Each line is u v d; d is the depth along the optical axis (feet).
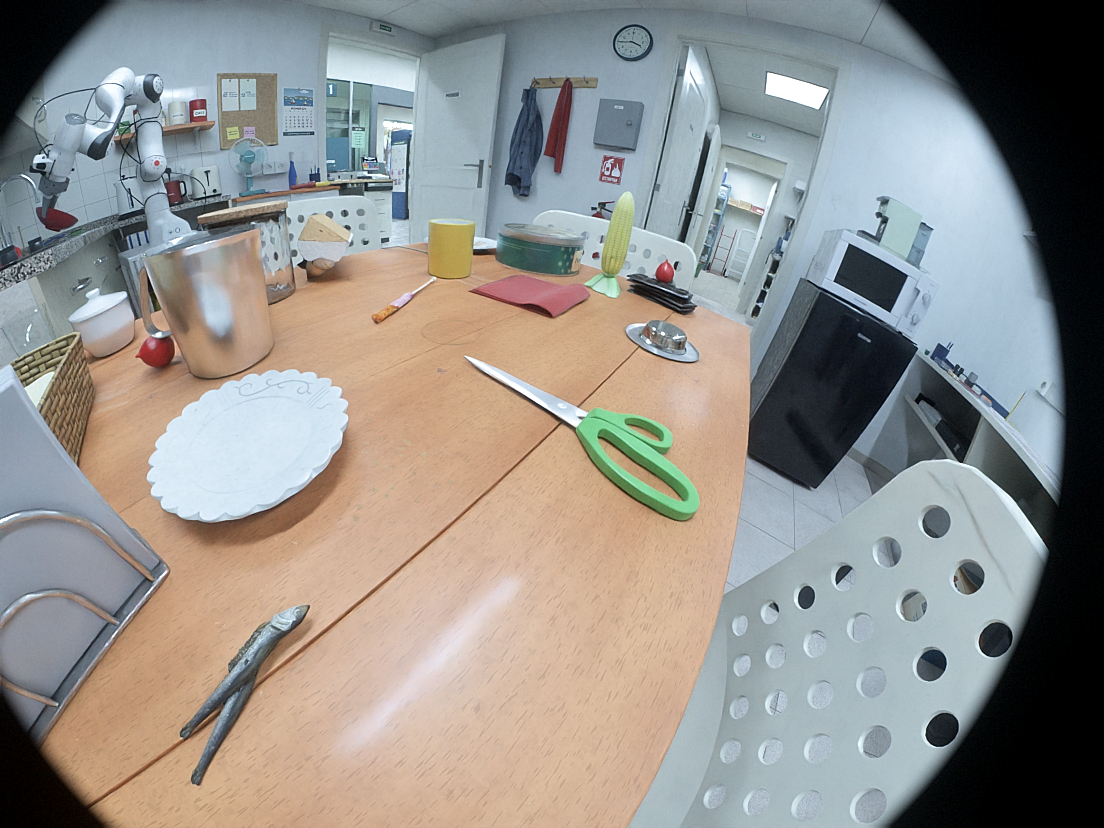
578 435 0.836
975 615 0.224
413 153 8.077
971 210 1.721
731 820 0.404
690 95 4.686
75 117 0.976
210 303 0.729
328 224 1.546
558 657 0.432
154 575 0.386
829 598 0.664
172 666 0.301
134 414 0.695
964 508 0.342
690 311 1.937
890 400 4.009
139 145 2.108
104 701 0.208
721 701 0.825
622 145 5.198
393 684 0.377
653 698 0.378
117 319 0.894
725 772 0.570
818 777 0.329
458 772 0.292
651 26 3.615
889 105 1.960
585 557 0.578
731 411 1.040
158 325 1.160
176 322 0.716
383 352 1.083
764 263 10.717
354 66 9.196
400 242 14.208
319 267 1.563
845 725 0.377
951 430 2.432
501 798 0.268
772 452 4.238
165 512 0.501
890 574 0.498
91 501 0.283
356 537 0.558
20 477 0.176
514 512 0.646
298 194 5.408
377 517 0.599
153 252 0.680
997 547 0.228
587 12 4.011
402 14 4.548
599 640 0.455
